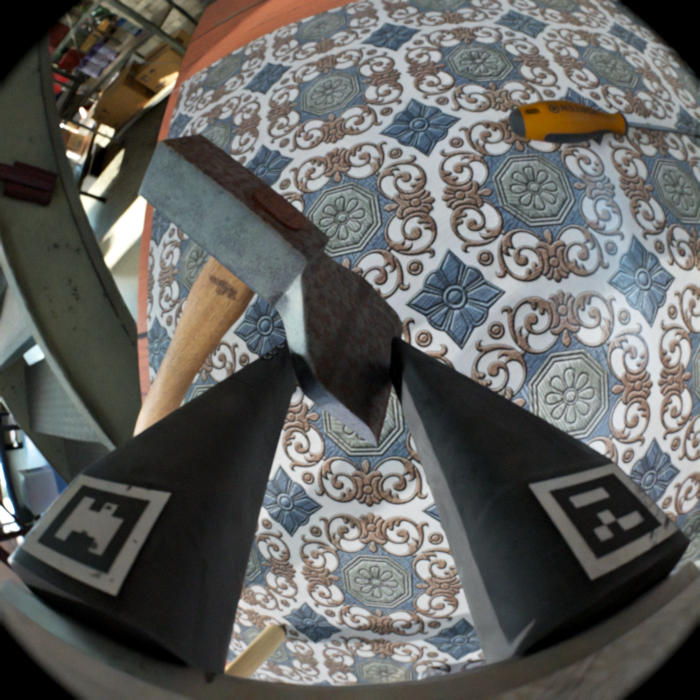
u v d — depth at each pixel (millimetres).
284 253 106
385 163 214
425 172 204
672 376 143
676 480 136
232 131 267
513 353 186
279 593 244
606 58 137
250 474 58
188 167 93
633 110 138
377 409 118
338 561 224
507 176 184
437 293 203
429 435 72
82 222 554
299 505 235
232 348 256
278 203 110
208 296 129
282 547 242
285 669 247
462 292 197
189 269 277
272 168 247
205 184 96
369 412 113
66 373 532
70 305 554
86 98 1131
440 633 194
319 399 106
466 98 191
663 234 143
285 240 104
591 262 167
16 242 399
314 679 234
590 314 168
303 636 237
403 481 209
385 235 214
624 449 156
